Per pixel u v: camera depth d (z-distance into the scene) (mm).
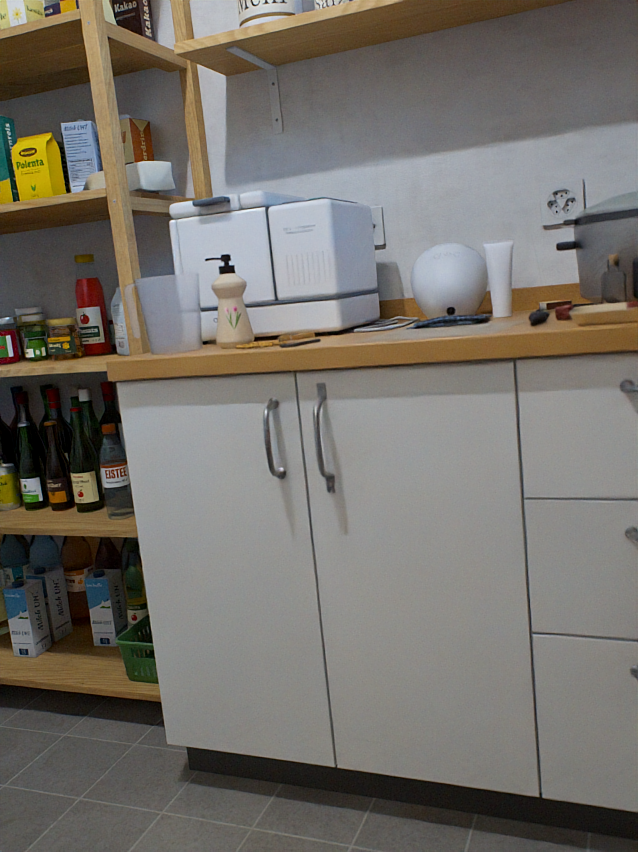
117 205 1675
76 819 1635
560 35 1675
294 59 1861
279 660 1539
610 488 1253
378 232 1884
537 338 1227
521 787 1408
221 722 1618
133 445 1563
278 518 1478
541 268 1777
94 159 1949
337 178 1903
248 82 1936
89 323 2020
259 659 1555
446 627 1399
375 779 1594
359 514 1417
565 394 1249
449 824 1508
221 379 1464
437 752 1454
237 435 1475
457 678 1411
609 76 1657
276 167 1953
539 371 1256
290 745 1568
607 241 1426
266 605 1525
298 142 1920
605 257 1436
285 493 1463
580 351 1208
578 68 1674
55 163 1832
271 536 1491
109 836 1573
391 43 1799
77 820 1632
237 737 1611
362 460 1395
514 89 1726
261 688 1567
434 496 1360
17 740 1958
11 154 1862
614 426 1232
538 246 1770
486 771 1426
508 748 1402
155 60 1854
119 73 2033
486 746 1417
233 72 1919
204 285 1678
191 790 1689
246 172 1983
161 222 2095
